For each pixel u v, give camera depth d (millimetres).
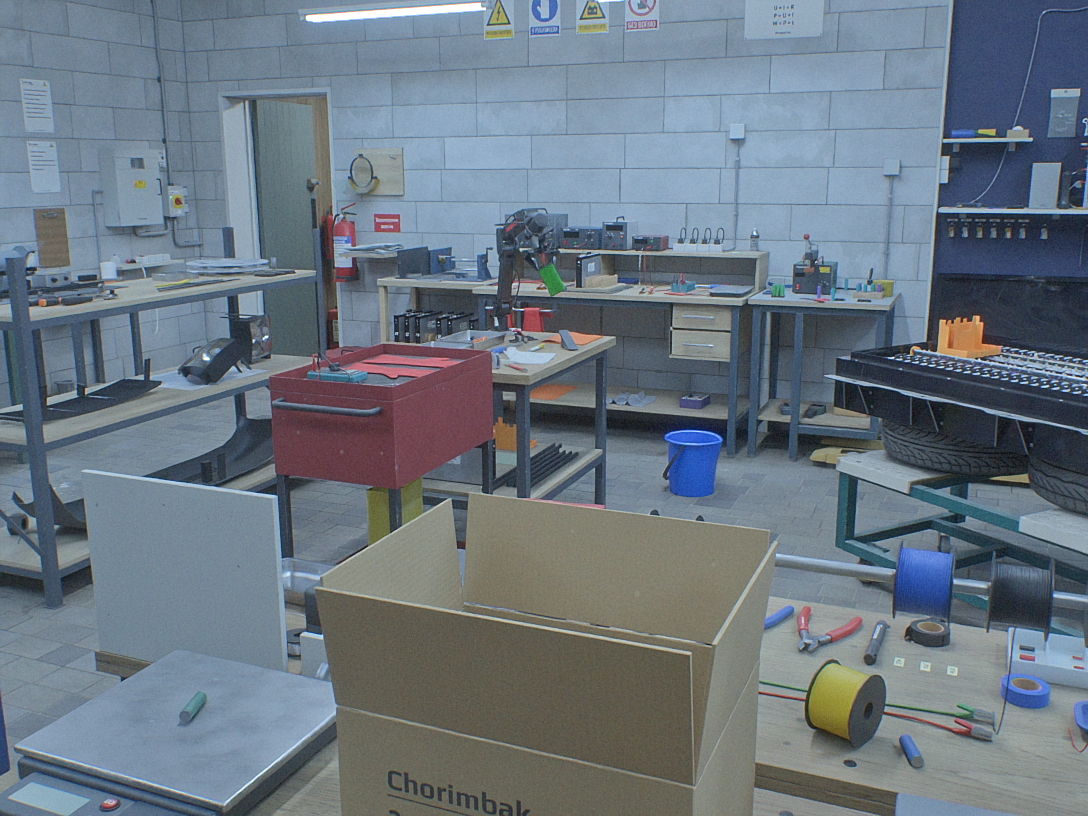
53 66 6300
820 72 5688
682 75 5982
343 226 6894
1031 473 3451
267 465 5044
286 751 1178
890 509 4817
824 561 1230
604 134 6233
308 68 6928
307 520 4717
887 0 5486
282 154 7910
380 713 956
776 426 6190
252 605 1543
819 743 1277
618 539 1129
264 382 4779
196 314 7616
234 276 4856
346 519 4725
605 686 841
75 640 3529
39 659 3392
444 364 3644
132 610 1644
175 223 7287
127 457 5767
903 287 5749
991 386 3354
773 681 1431
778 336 6026
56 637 3552
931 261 5660
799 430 5543
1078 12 5246
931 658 1495
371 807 985
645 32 6013
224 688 1321
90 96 6573
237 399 5452
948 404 3476
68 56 6395
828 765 1230
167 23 7119
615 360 6504
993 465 3641
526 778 908
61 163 6413
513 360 4024
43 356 6411
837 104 5687
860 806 1198
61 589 3799
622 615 1130
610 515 1131
